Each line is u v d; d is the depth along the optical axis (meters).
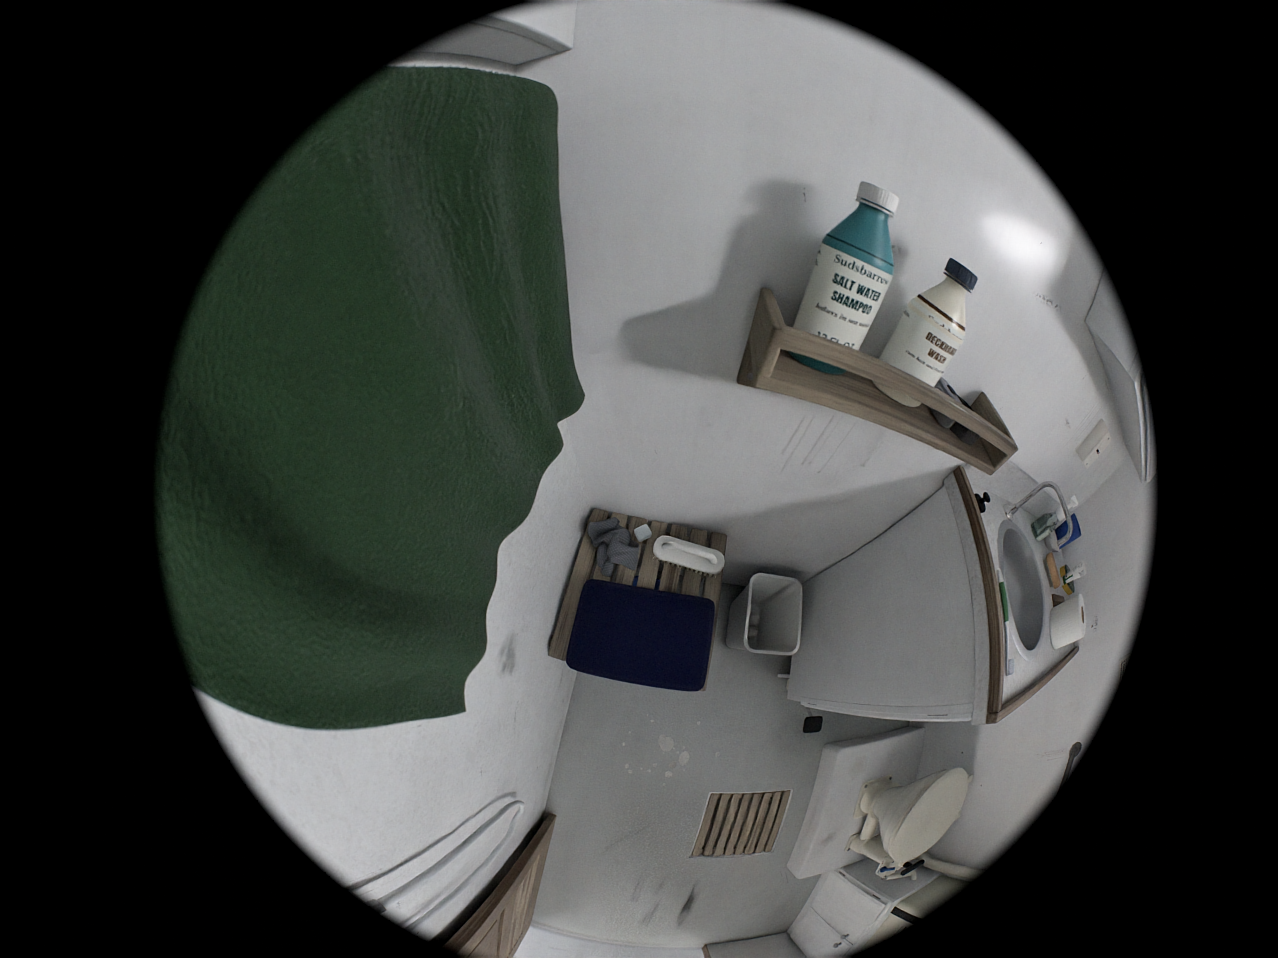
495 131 0.058
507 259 0.135
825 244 0.152
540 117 0.072
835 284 0.169
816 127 0.082
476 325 0.147
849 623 0.608
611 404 0.441
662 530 0.725
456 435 0.147
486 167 0.074
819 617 0.767
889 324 0.225
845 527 0.594
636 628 0.551
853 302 0.173
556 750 0.707
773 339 0.196
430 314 0.096
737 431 0.435
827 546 0.689
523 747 0.445
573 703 0.831
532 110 0.062
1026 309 0.092
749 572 0.951
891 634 0.441
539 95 0.054
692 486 0.586
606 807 0.609
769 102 0.073
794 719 0.801
